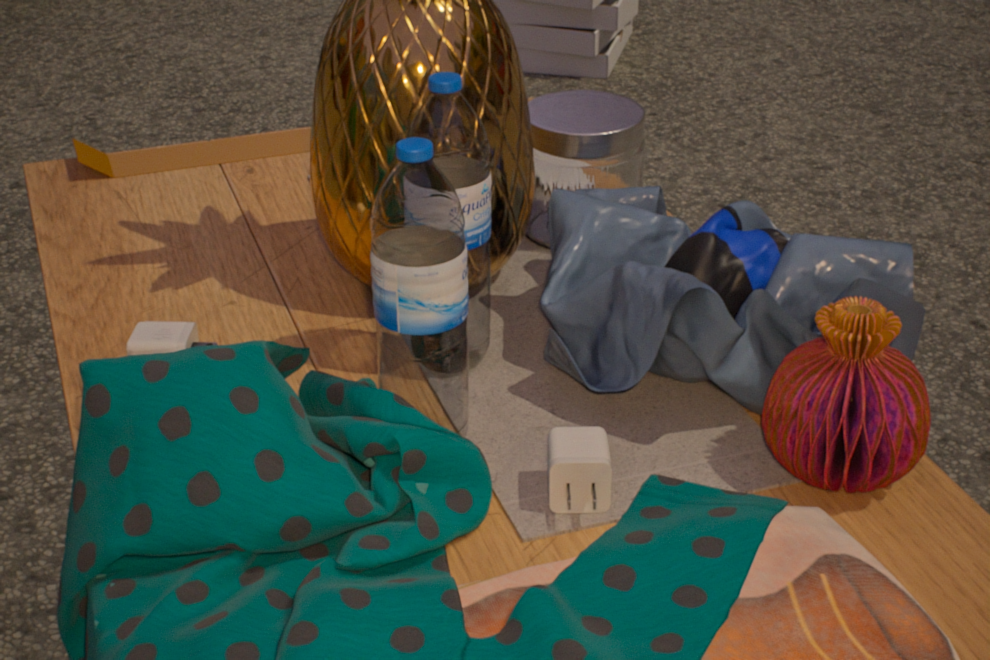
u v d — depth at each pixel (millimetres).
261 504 711
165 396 720
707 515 748
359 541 722
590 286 859
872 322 748
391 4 885
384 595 685
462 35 888
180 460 709
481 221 844
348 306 970
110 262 1027
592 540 754
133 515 709
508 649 666
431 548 727
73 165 1174
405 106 886
